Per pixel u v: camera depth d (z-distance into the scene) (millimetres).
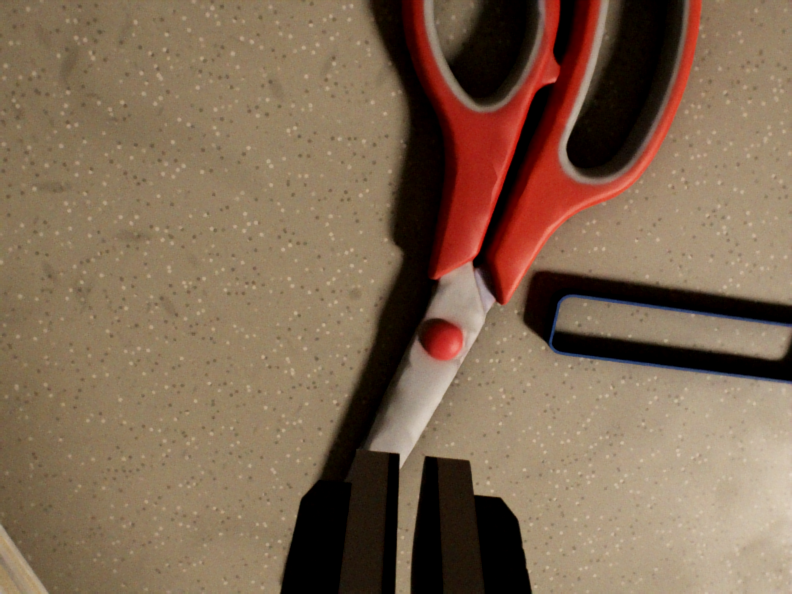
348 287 220
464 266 212
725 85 213
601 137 214
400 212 215
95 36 197
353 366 226
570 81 198
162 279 215
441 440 235
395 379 222
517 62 200
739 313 229
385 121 208
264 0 198
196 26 198
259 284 218
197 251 214
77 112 202
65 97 200
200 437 229
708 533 251
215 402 226
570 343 230
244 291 218
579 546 249
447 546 100
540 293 225
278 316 221
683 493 246
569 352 224
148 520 235
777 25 209
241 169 209
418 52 194
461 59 205
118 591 240
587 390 234
